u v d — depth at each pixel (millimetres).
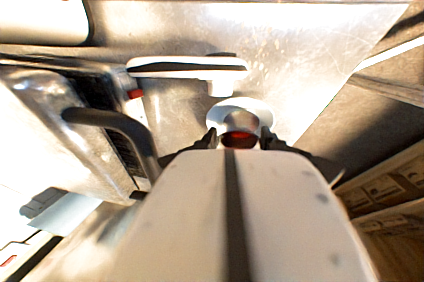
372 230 1087
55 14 134
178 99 226
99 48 195
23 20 120
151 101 241
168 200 71
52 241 557
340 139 1116
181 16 150
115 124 120
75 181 234
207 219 57
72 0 141
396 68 745
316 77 162
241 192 62
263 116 204
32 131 138
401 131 967
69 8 141
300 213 57
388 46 694
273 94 187
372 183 1200
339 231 51
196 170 91
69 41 167
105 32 179
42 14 127
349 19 125
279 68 164
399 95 404
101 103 188
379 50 711
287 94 182
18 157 210
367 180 1229
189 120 252
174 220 60
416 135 964
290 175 78
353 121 992
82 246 526
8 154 211
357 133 1049
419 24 625
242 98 184
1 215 383
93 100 187
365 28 127
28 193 433
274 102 194
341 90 874
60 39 157
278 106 197
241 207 54
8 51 234
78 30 159
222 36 154
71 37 161
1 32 118
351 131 1048
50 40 153
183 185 79
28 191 432
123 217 623
